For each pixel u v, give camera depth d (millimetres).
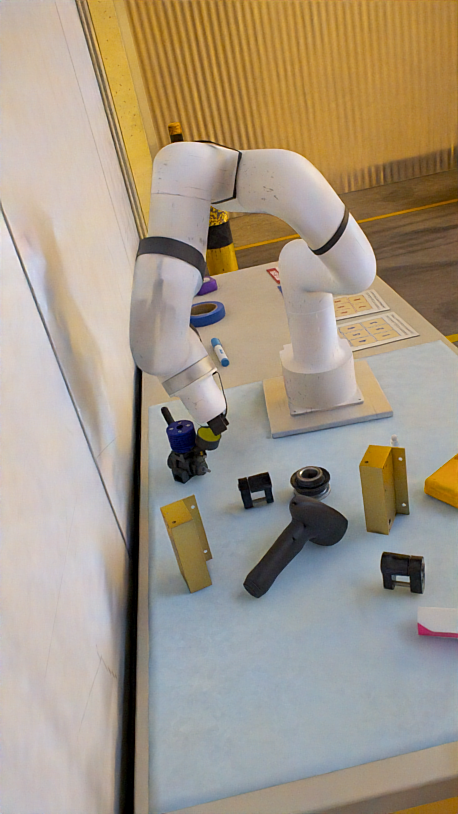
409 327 1355
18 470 547
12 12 996
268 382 1234
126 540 930
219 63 5892
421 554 786
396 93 6228
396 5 5863
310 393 1090
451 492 838
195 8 5665
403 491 835
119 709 688
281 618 740
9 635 452
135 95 5622
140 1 5583
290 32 5846
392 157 6516
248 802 567
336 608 738
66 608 590
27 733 444
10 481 523
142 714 664
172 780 597
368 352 1293
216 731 632
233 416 1169
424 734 590
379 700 628
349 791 559
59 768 486
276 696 653
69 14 1850
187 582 790
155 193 815
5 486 509
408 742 587
